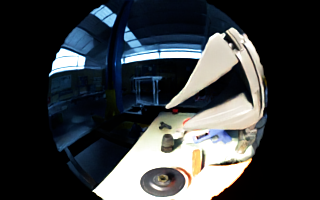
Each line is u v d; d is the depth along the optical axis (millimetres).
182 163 230
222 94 84
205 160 219
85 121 1657
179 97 72
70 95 3943
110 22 2442
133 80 5411
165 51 5735
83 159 575
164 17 2589
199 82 55
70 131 1033
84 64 5066
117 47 1338
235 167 82
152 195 98
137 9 1910
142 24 3125
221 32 2418
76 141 332
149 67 6005
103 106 3092
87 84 5537
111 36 1306
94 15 1219
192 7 1505
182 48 5269
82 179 220
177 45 5000
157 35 4063
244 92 51
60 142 513
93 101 4080
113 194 82
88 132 476
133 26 3235
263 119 221
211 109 80
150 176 162
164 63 5238
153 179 147
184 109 779
